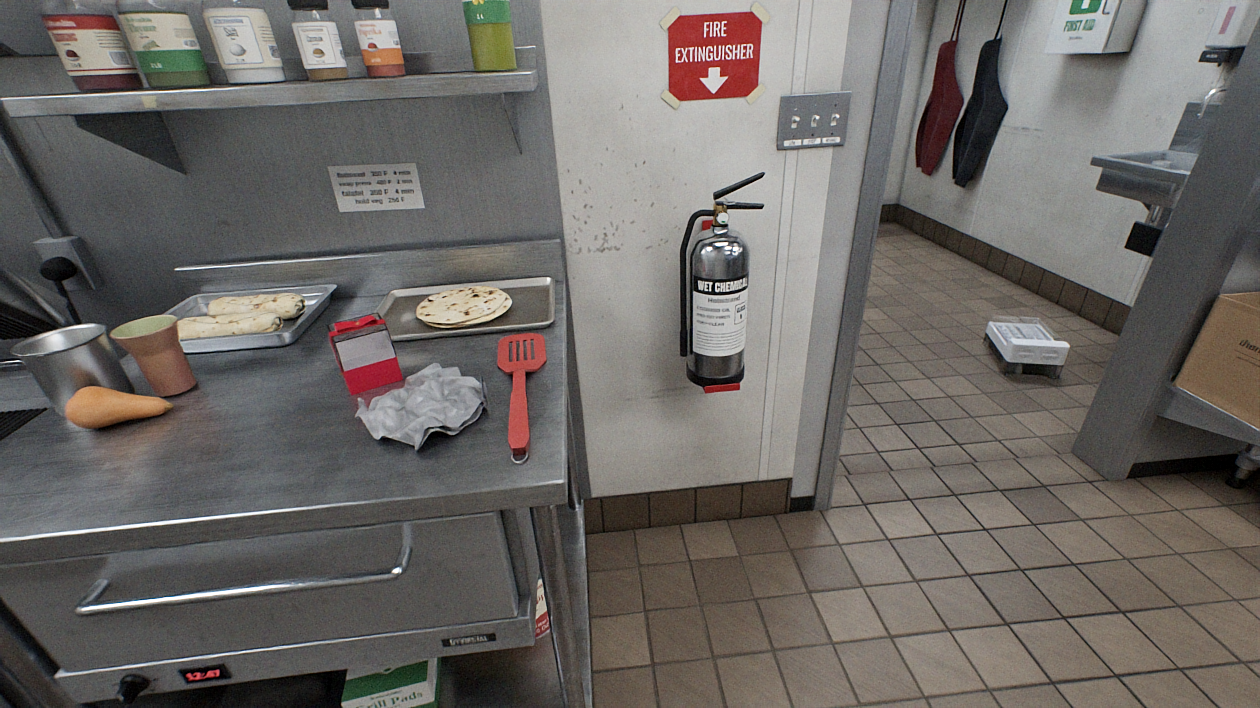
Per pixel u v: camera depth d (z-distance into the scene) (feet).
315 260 4.262
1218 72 7.674
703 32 3.917
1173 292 5.541
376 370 3.137
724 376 4.631
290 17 3.659
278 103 3.121
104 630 2.675
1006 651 4.731
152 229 4.196
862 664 4.687
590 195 4.380
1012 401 7.860
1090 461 6.625
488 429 2.768
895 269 12.468
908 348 9.317
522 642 3.007
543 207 4.377
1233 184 4.977
